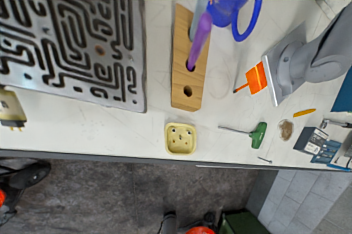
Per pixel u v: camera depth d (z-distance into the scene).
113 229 1.289
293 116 0.381
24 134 0.184
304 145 0.415
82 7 0.124
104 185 1.066
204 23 0.101
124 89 0.164
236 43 0.238
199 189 1.509
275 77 0.287
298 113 0.382
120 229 1.322
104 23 0.132
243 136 0.343
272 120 0.358
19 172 0.702
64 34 0.124
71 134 0.204
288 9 0.248
